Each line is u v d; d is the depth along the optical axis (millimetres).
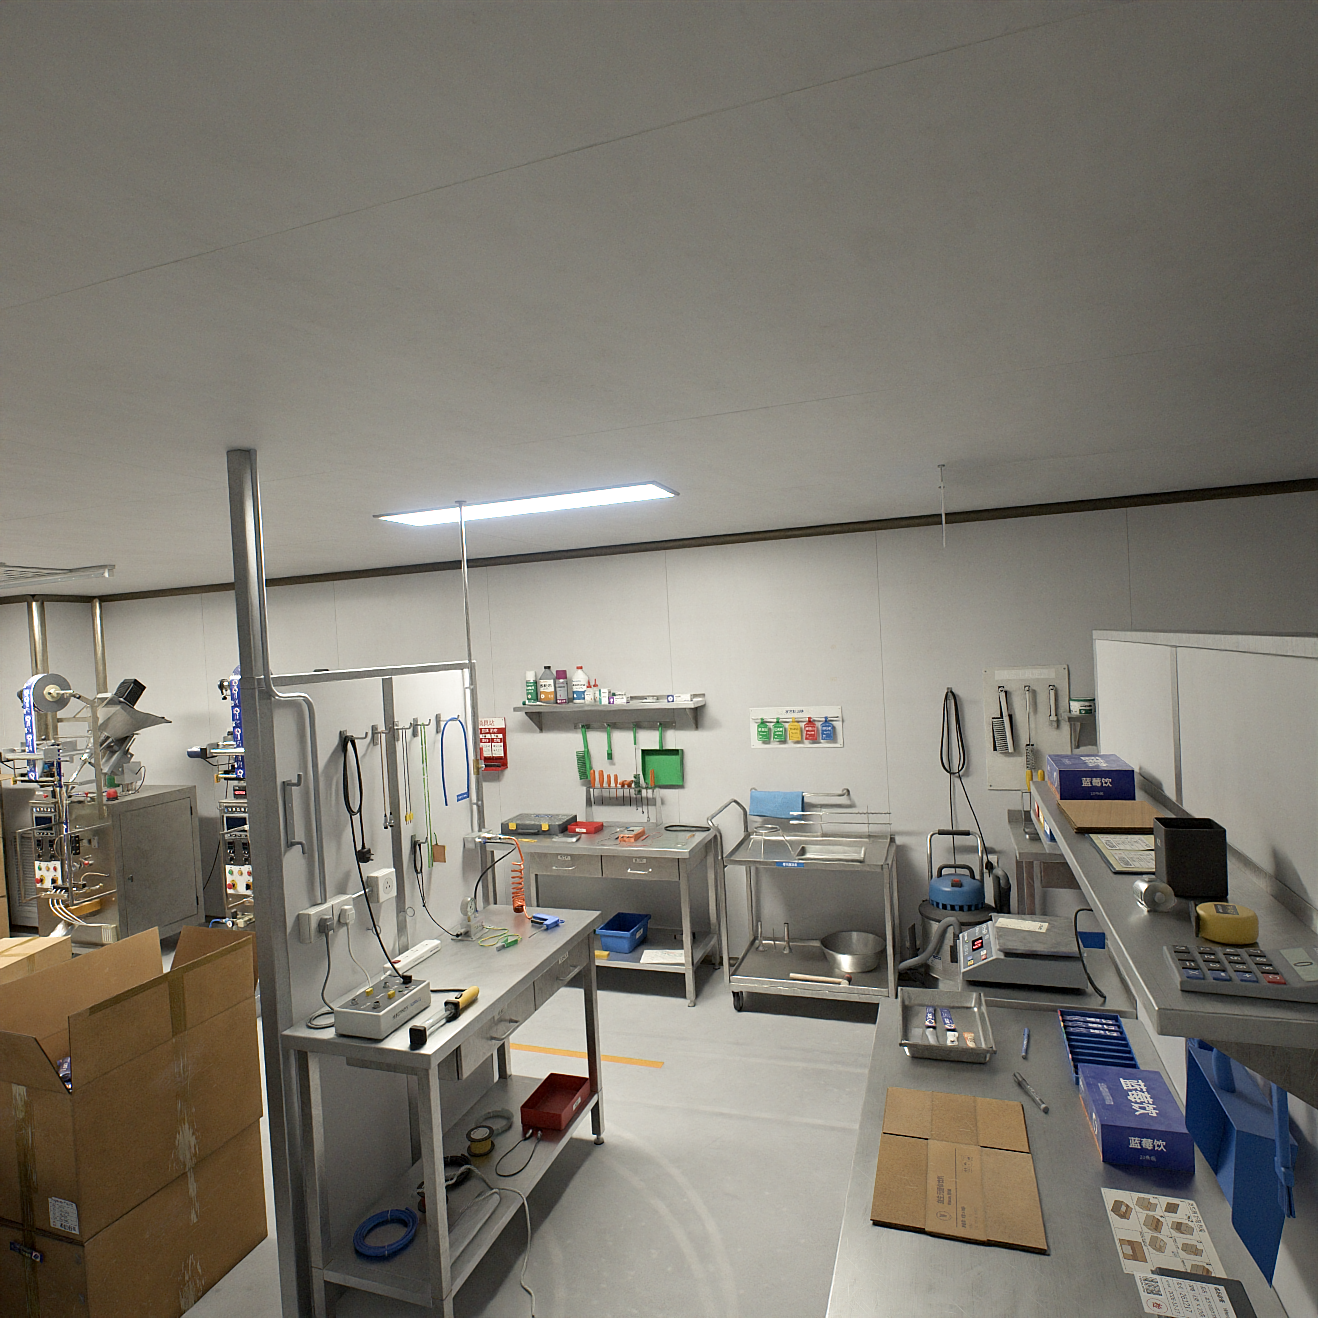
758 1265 2390
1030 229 1179
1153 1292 1157
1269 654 1166
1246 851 1292
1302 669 1057
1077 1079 1820
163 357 1487
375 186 983
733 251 1200
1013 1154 1585
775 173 1002
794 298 1381
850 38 778
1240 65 843
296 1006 2244
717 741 4606
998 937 2415
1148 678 1873
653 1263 2420
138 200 982
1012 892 4127
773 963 4186
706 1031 3844
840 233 1162
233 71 776
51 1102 2074
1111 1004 2193
